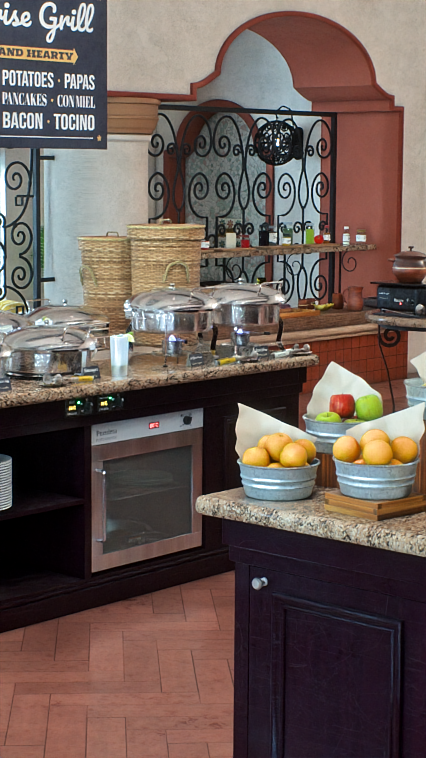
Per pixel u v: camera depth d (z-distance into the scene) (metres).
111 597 6.771
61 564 6.760
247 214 15.659
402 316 9.724
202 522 7.217
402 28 13.845
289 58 13.965
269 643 4.314
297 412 7.620
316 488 4.448
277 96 15.034
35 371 6.623
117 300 8.111
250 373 7.243
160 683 5.735
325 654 4.193
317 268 14.910
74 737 5.189
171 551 7.071
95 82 7.335
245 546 4.306
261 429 4.449
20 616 6.399
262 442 4.388
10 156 14.700
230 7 12.210
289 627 4.264
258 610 4.329
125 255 8.086
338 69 13.744
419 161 14.205
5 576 6.716
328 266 14.149
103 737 5.191
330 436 4.431
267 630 4.315
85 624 6.462
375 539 3.957
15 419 6.283
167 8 11.712
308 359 7.533
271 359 7.388
